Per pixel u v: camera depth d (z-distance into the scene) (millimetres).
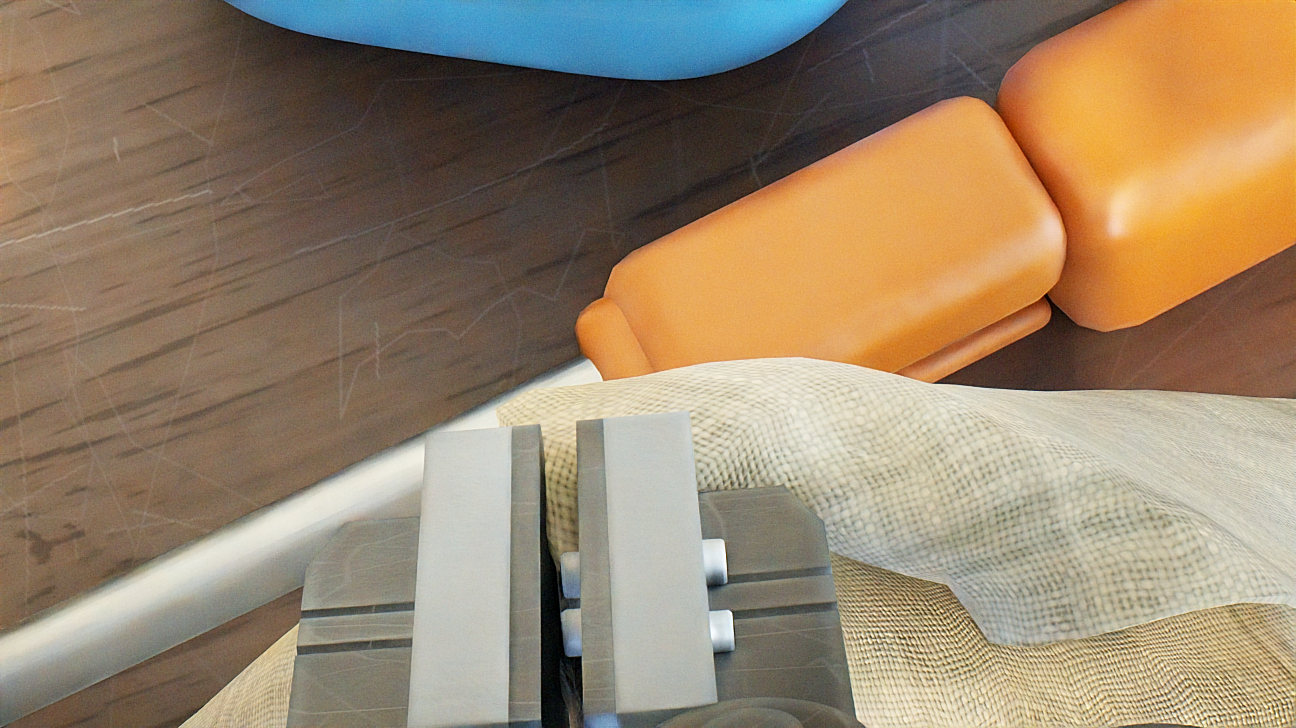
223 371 386
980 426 203
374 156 397
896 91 389
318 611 190
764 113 390
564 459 202
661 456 193
